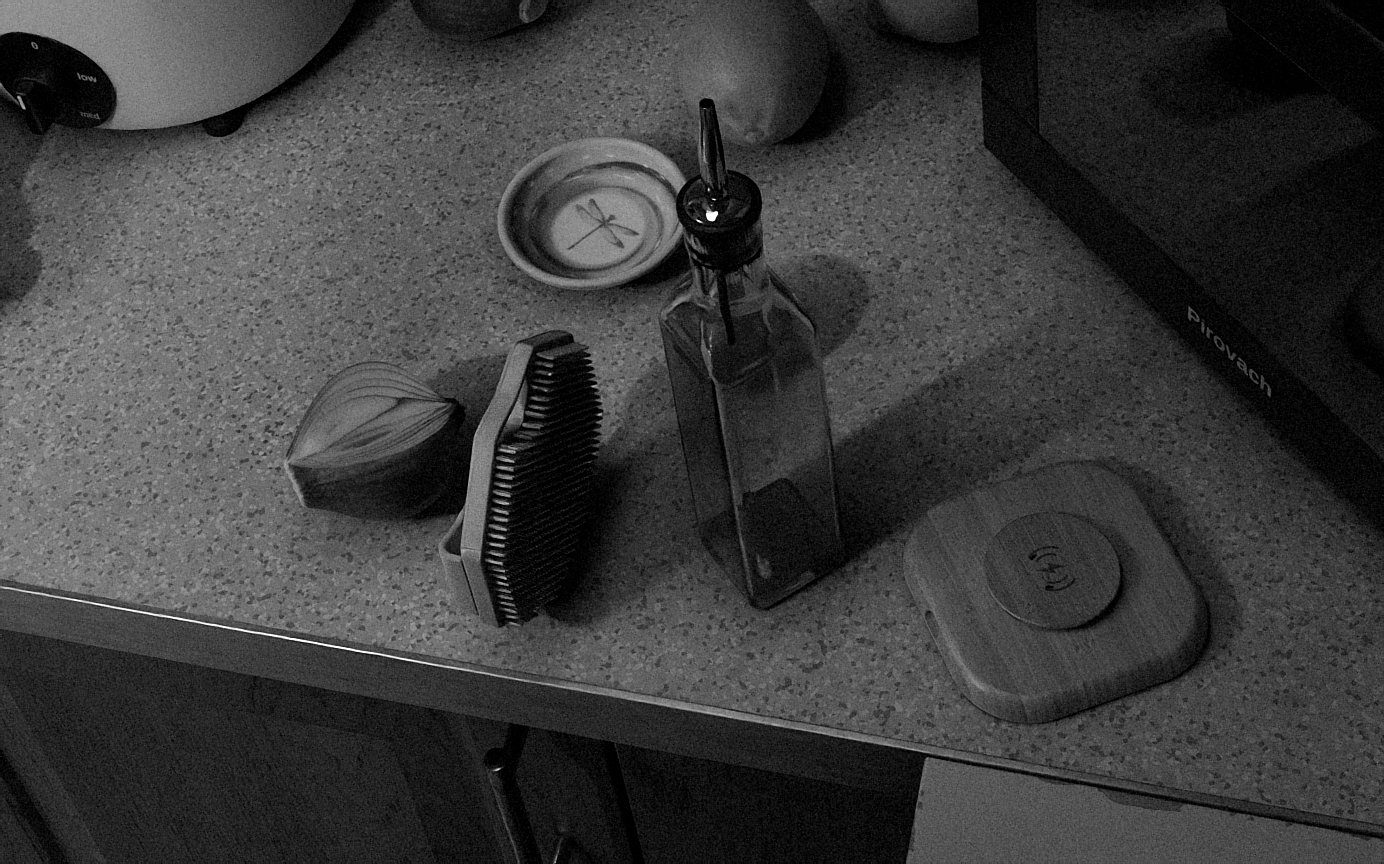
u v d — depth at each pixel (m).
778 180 1.237
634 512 1.112
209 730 1.283
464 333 1.202
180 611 1.116
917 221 1.203
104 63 1.283
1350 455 1.016
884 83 1.271
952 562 1.051
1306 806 0.961
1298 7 0.900
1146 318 1.138
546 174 1.245
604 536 1.105
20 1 1.265
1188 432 1.091
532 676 1.060
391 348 1.204
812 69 1.221
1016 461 1.096
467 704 1.090
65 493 1.175
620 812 1.210
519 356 1.034
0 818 1.448
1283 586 1.030
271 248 1.264
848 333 1.162
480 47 1.342
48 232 1.300
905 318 1.162
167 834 1.396
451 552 1.031
